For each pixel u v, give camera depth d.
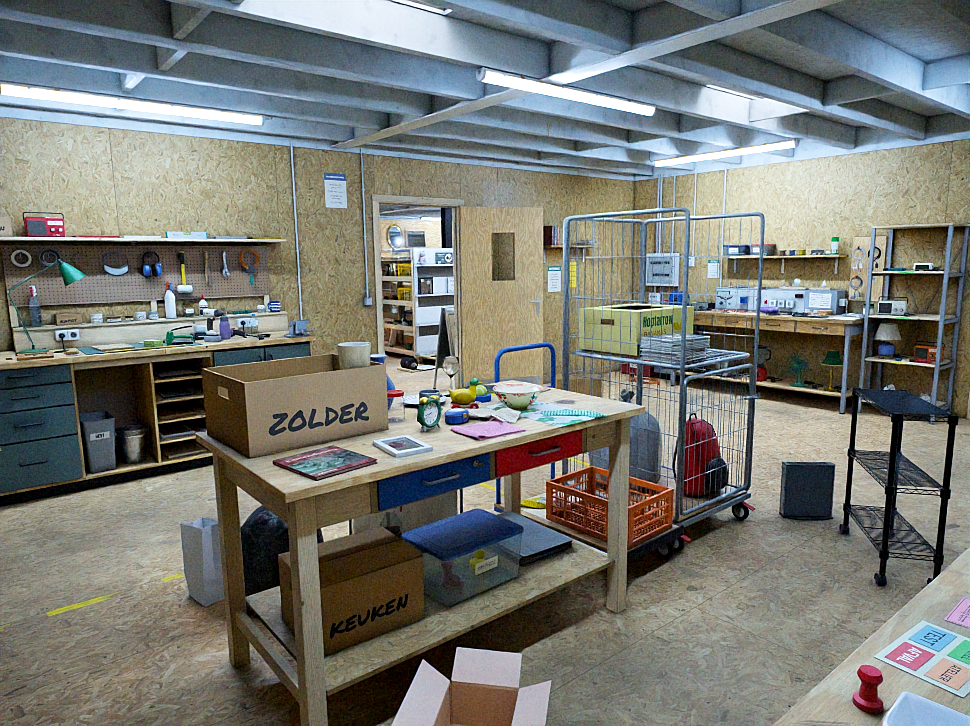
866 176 6.272
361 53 3.634
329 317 5.926
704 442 3.556
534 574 2.577
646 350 3.327
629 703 2.176
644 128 5.226
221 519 2.308
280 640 2.158
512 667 2.071
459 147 6.256
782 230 6.958
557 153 6.342
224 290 5.292
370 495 1.922
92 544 3.476
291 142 5.500
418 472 2.016
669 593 2.884
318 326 5.869
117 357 4.277
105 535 3.589
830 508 3.672
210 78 3.705
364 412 2.235
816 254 6.573
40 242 4.503
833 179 6.506
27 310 4.501
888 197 6.147
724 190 7.402
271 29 3.313
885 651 0.942
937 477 4.330
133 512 3.917
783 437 5.336
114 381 4.865
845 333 5.992
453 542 2.397
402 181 6.239
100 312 4.779
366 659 2.042
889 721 0.734
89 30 2.841
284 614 2.251
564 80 3.698
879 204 6.212
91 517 3.849
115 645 2.549
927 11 2.764
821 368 6.802
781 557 3.213
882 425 5.667
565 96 3.865
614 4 3.153
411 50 3.179
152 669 2.395
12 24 3.125
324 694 1.878
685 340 3.087
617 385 7.616
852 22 3.442
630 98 4.203
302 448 2.089
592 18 3.093
